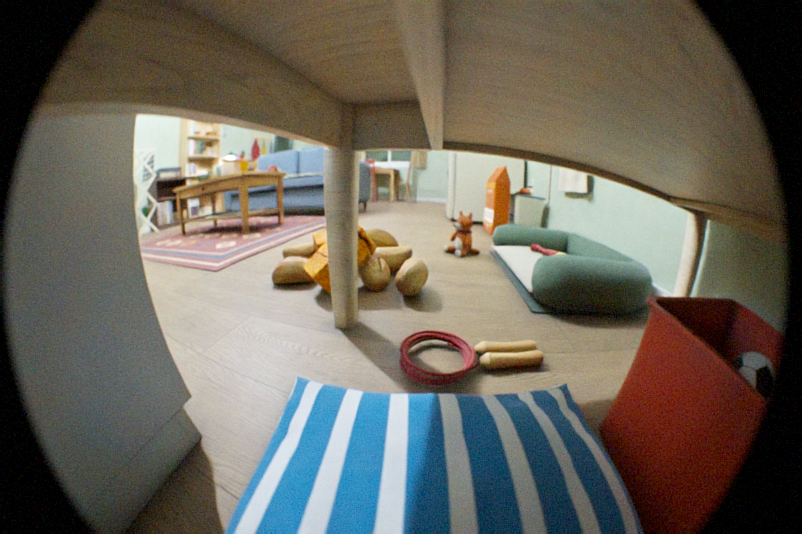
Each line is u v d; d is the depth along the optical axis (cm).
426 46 8.0
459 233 109.5
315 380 35.0
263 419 25.9
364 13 12.4
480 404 22.5
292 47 16.2
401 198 594.6
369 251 66.0
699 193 15.3
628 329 44.1
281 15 10.8
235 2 7.3
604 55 5.6
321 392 25.7
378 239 84.6
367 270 67.9
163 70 6.7
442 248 121.0
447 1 5.8
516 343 40.7
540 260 57.1
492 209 160.4
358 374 37.3
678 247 38.6
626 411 16.8
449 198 213.2
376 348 44.3
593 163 29.4
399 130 37.5
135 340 13.2
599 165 29.2
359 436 18.3
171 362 17.7
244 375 33.2
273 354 39.8
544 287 53.5
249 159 412.7
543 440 16.0
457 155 199.7
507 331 49.4
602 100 10.0
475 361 40.5
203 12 6.7
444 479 13.7
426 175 566.3
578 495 9.6
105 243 9.9
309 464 15.1
